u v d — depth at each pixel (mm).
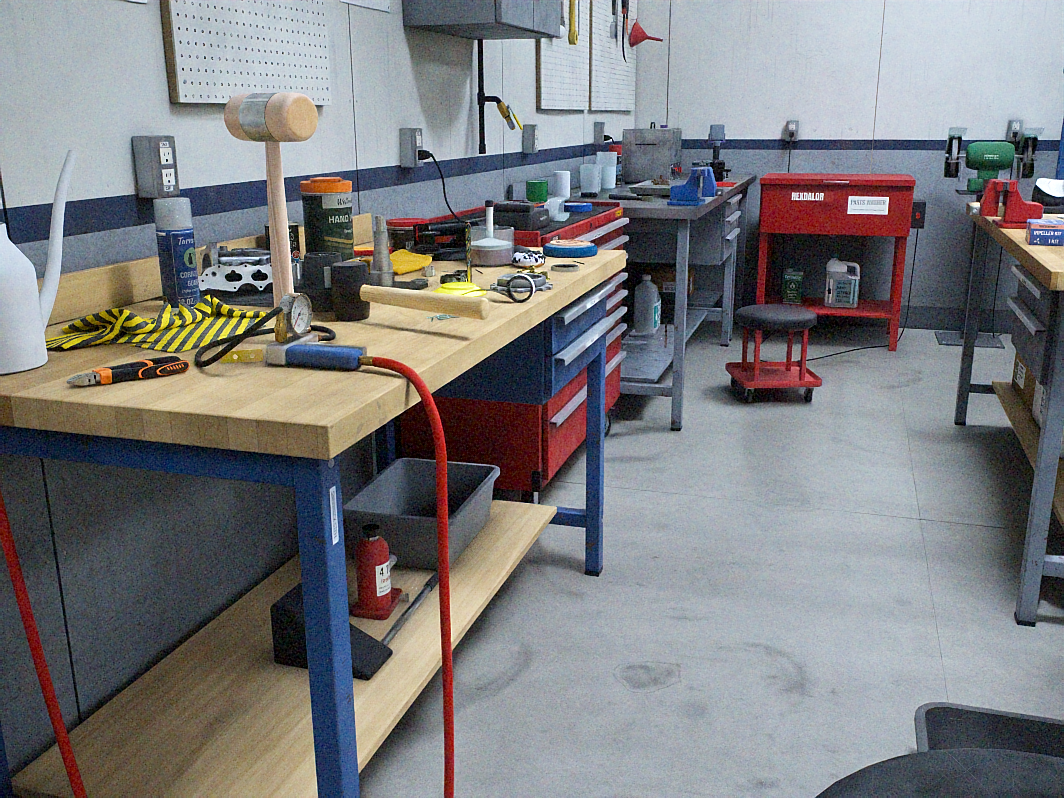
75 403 1246
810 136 5867
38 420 1271
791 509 3250
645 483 3486
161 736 1740
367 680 1909
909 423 4148
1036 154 5541
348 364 1378
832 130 5823
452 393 2203
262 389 1294
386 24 2861
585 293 2354
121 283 1854
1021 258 2630
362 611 2143
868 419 4205
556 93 4427
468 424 3008
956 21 5488
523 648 2410
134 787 1607
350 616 2154
